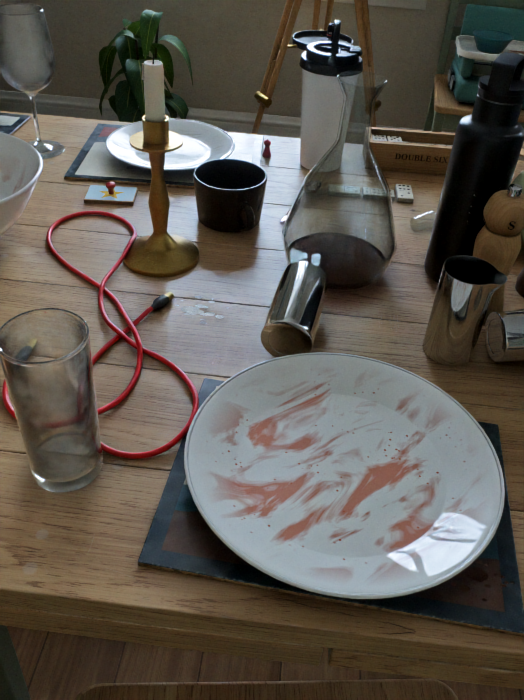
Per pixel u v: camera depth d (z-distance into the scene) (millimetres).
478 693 1198
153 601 487
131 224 898
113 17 2635
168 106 2593
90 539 525
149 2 2588
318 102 998
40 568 502
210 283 810
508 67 673
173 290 794
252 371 647
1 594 493
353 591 472
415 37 2572
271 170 1067
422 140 1119
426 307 797
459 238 788
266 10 2565
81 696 718
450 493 563
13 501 548
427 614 486
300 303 691
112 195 957
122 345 710
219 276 823
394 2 2489
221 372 686
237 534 507
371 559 509
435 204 1009
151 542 520
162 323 743
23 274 802
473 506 544
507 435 640
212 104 2815
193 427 585
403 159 1078
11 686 916
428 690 745
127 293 784
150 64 700
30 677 1175
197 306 771
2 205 735
